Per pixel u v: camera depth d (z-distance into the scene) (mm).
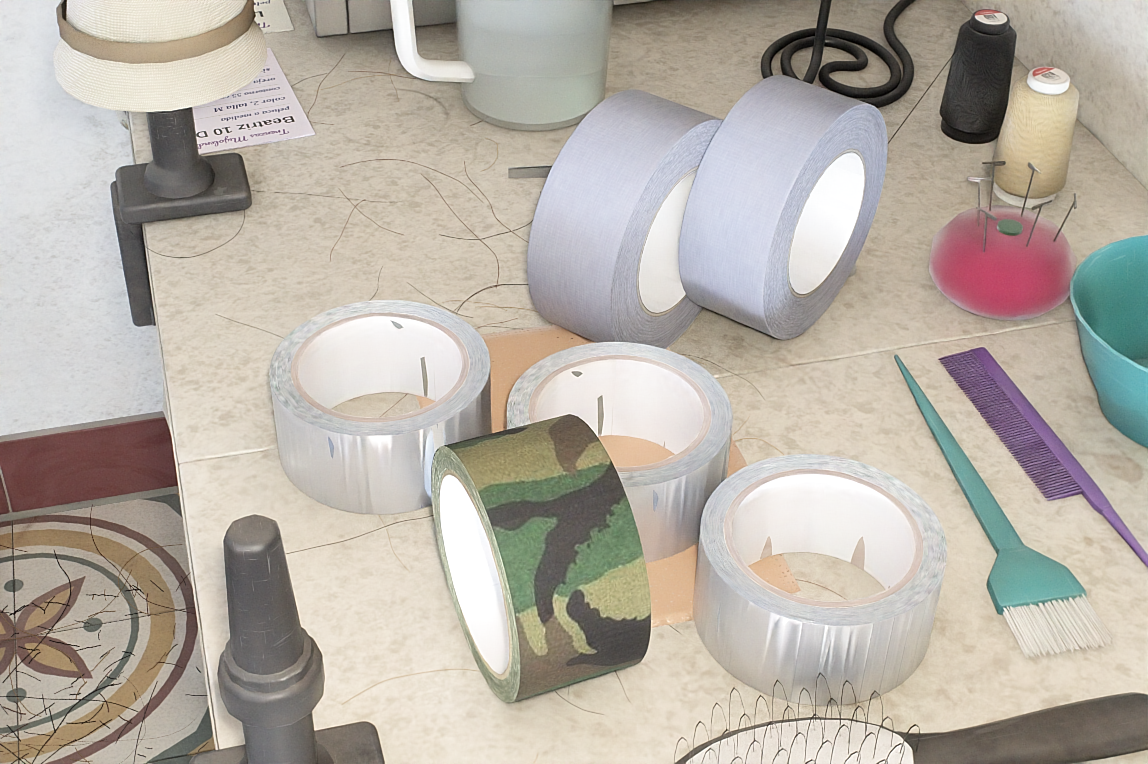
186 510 797
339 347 838
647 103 845
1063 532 796
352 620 744
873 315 926
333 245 969
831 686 703
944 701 714
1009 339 912
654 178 811
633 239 817
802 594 761
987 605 758
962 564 778
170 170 977
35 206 1720
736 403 865
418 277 946
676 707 709
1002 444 844
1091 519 803
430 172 1032
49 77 1639
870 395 872
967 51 1037
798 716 706
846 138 856
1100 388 835
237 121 1073
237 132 1063
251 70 928
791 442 842
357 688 714
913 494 742
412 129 1072
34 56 1623
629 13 1202
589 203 815
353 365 850
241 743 690
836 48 1166
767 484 747
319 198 1008
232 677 603
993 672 727
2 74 1625
